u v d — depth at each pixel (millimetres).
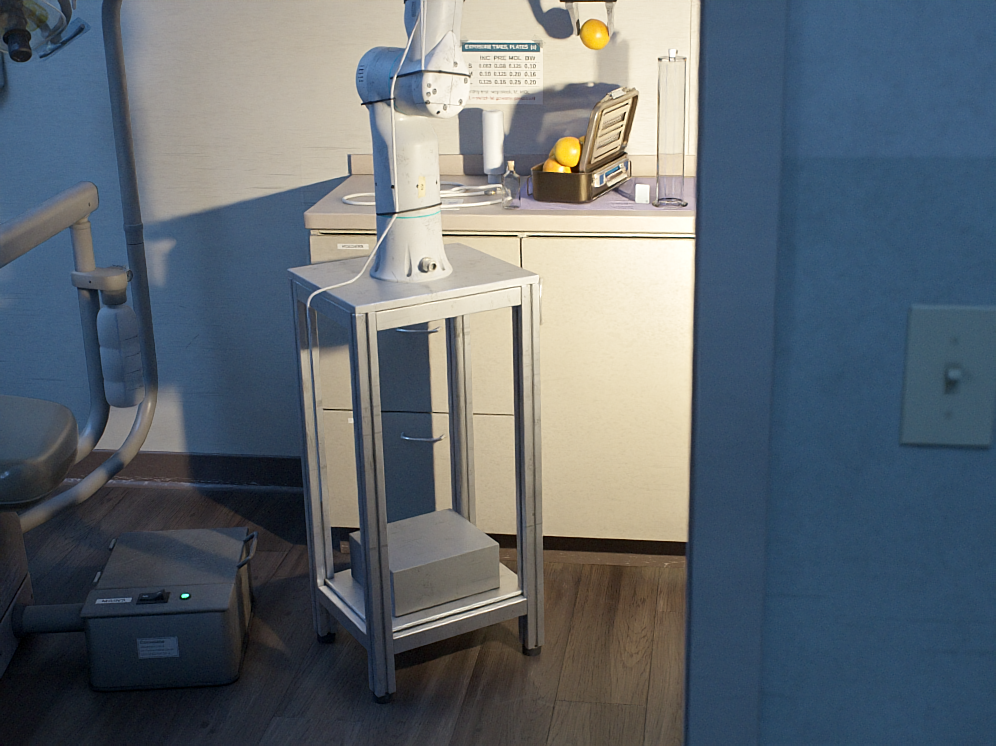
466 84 2564
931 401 1099
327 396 3224
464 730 2696
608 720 2717
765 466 1128
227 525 3601
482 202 3101
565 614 3118
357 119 3449
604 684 2840
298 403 2864
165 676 2855
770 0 1013
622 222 2977
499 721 2723
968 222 1057
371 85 2594
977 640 1165
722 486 1139
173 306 3682
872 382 1107
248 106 3478
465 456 3078
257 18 3405
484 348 3131
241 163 3529
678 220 2958
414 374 3175
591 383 3121
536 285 2700
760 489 1135
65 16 3276
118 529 3593
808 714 1210
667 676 2864
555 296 3068
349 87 3426
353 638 3039
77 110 3547
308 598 3217
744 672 1191
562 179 3070
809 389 1117
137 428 3507
